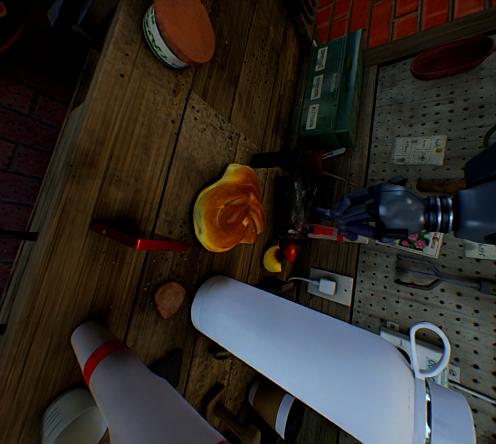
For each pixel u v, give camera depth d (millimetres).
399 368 163
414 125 517
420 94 525
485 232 269
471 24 489
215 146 305
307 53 586
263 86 450
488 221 261
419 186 457
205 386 324
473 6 536
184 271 274
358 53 498
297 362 187
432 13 589
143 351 235
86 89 671
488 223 261
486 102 449
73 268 177
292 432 359
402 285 436
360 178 551
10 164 700
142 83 213
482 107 481
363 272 511
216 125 303
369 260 506
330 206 580
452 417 143
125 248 211
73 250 176
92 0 280
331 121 496
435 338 411
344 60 515
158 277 244
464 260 413
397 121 542
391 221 324
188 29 204
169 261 254
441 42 516
